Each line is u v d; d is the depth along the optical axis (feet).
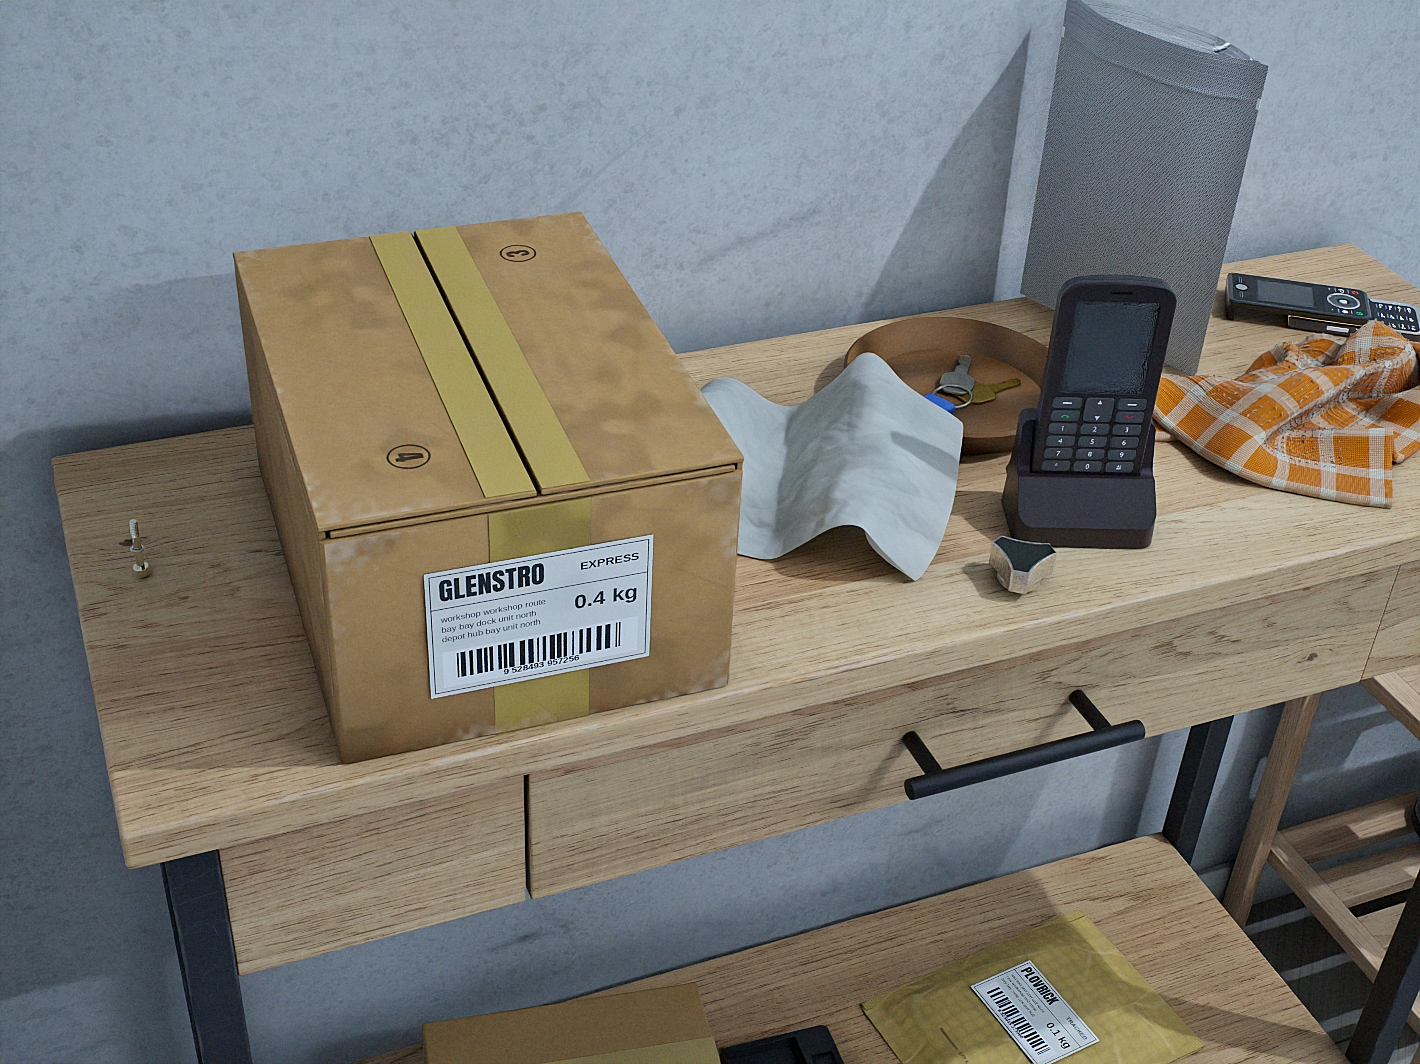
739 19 3.556
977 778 3.226
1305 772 5.897
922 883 5.442
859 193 3.905
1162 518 3.466
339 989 4.727
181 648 3.025
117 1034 4.511
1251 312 4.165
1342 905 5.661
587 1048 4.482
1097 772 5.458
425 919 3.110
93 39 3.109
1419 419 3.722
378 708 2.769
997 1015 4.899
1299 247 4.507
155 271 3.394
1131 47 3.635
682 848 3.251
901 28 3.709
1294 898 6.206
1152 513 3.358
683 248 3.814
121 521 3.310
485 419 2.788
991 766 3.236
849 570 3.286
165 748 2.827
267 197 3.395
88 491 3.383
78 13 3.075
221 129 3.286
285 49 3.246
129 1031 4.521
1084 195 3.886
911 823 5.252
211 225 3.384
